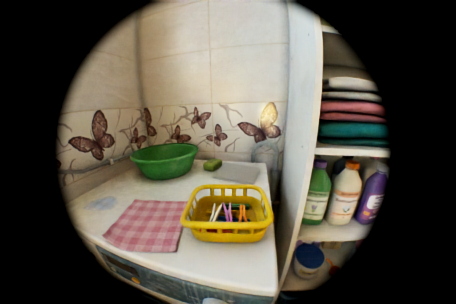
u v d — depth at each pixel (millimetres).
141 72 743
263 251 250
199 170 613
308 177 379
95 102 527
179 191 458
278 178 698
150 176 524
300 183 409
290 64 556
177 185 495
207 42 631
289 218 503
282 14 528
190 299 237
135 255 239
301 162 411
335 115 355
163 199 416
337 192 443
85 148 501
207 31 616
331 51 392
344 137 359
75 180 460
